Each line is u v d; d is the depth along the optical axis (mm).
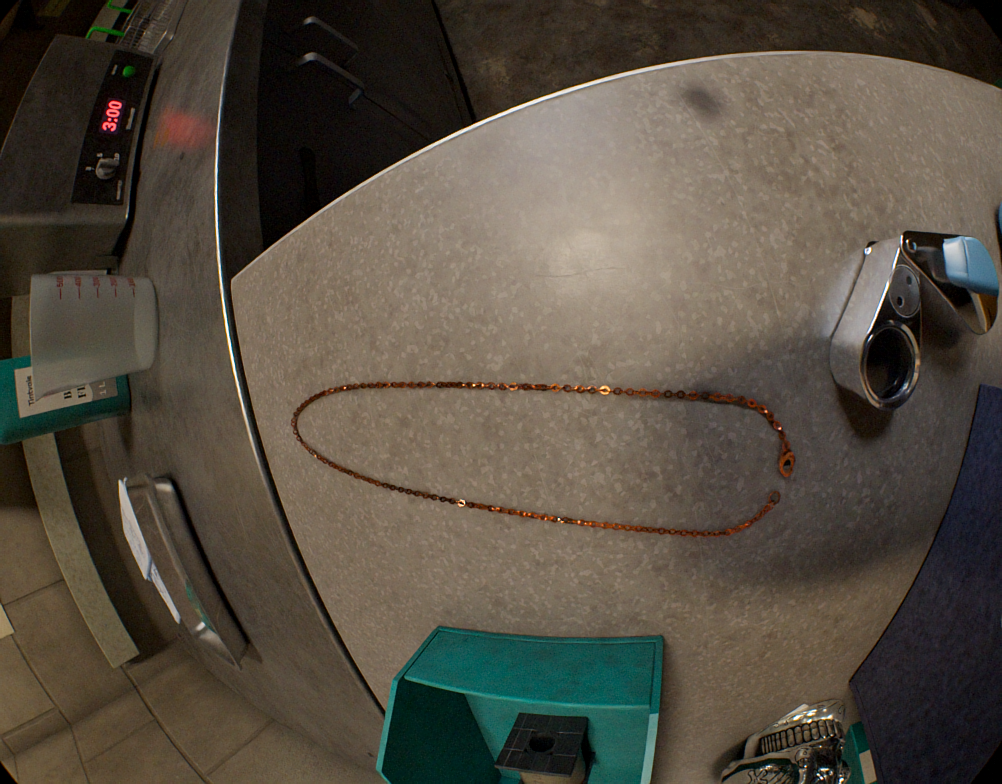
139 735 221
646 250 107
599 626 133
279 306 168
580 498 128
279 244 163
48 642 204
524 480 134
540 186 115
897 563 81
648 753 77
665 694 126
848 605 91
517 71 874
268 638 249
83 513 378
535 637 143
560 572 135
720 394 104
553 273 119
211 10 184
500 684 118
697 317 105
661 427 114
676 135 96
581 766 123
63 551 299
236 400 195
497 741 165
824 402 92
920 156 55
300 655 231
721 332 103
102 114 176
